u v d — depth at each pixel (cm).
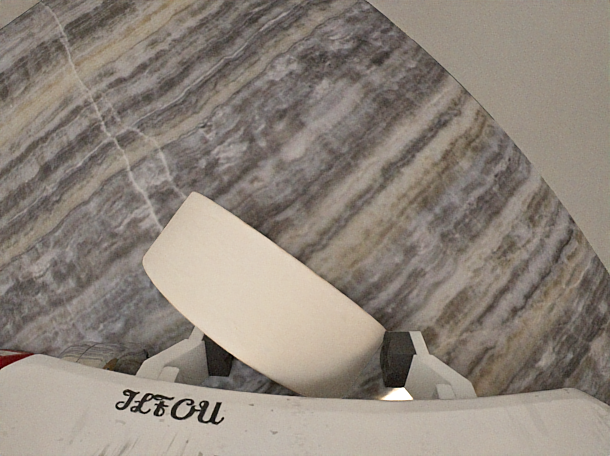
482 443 7.7
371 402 9.4
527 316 21.9
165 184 24.3
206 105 25.4
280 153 24.5
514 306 22.1
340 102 25.1
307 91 25.4
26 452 6.5
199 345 12.5
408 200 23.7
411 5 23.2
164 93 25.8
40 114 26.1
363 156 24.3
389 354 13.1
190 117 25.3
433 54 25.4
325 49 26.1
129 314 22.7
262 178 24.2
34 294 23.1
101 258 23.5
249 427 8.3
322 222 23.5
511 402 9.0
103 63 26.7
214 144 24.8
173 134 25.1
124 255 23.5
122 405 8.4
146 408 8.5
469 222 23.3
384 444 8.0
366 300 22.5
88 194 24.4
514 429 8.0
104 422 7.8
